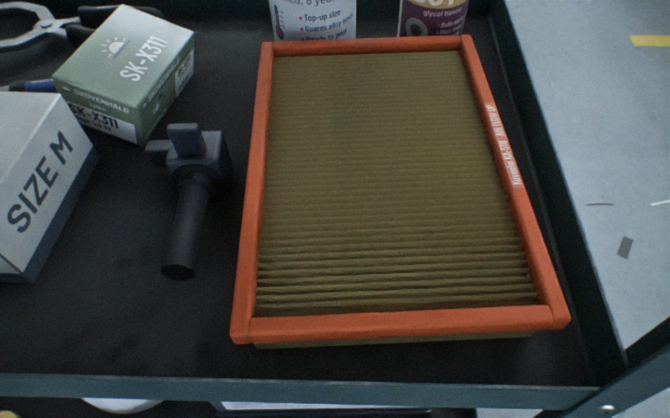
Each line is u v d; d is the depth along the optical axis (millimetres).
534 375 287
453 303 285
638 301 839
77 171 370
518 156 397
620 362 259
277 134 367
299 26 433
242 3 526
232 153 403
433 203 325
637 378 216
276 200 325
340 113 382
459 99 390
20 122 327
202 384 254
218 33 513
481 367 290
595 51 1289
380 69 410
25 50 498
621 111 1141
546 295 270
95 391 272
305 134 368
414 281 285
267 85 388
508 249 303
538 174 382
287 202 327
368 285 286
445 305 275
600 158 1049
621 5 1427
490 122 358
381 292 282
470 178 340
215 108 439
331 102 387
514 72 444
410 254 302
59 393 278
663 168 1028
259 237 306
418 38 425
